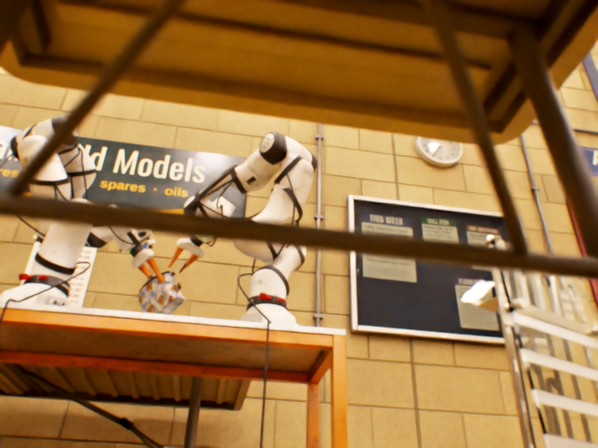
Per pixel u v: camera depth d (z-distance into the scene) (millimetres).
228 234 395
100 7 596
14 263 2571
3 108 3041
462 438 2487
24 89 3138
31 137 1605
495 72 672
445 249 415
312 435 1555
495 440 2508
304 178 1673
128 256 2690
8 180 2794
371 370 2588
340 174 3199
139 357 1578
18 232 2659
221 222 394
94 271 2618
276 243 401
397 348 2670
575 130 3747
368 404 2498
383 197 3161
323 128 3372
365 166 3265
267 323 1322
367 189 3172
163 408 2338
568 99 3933
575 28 594
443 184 3293
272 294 1541
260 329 1344
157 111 3219
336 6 569
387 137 3424
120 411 2303
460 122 732
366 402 2501
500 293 1047
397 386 2567
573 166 484
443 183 3297
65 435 2218
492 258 420
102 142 3022
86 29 634
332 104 710
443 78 663
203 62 672
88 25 629
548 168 3519
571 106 3896
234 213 2919
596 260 435
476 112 371
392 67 651
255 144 3211
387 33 626
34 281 1433
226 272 2734
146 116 3185
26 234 2660
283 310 1476
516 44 577
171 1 327
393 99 717
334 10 575
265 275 1571
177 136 3144
